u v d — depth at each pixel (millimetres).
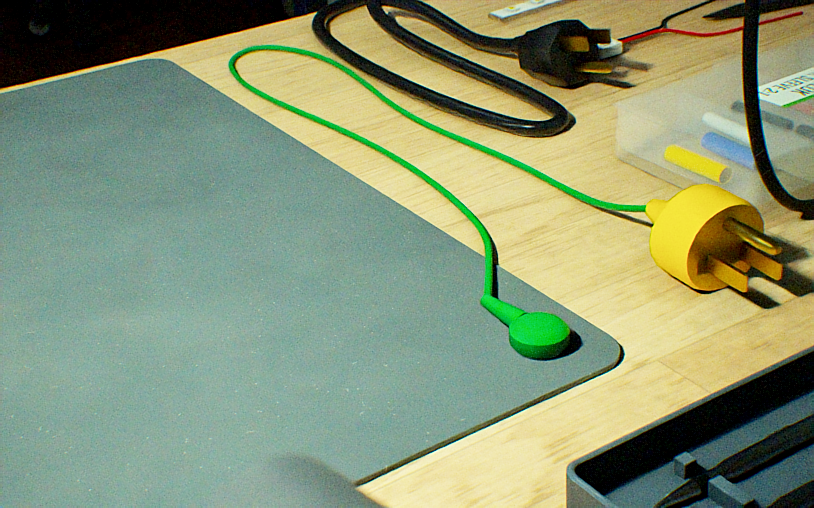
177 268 420
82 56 2862
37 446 339
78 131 527
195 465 327
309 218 446
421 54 591
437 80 561
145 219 453
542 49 529
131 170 490
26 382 366
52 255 433
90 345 381
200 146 507
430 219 444
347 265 415
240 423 342
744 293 389
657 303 387
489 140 501
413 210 451
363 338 375
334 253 422
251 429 339
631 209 419
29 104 556
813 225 424
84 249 435
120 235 443
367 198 457
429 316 384
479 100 537
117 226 449
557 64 531
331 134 515
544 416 340
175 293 405
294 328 382
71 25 2864
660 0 636
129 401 354
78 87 571
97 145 513
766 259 379
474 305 388
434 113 528
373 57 591
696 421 318
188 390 357
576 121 512
